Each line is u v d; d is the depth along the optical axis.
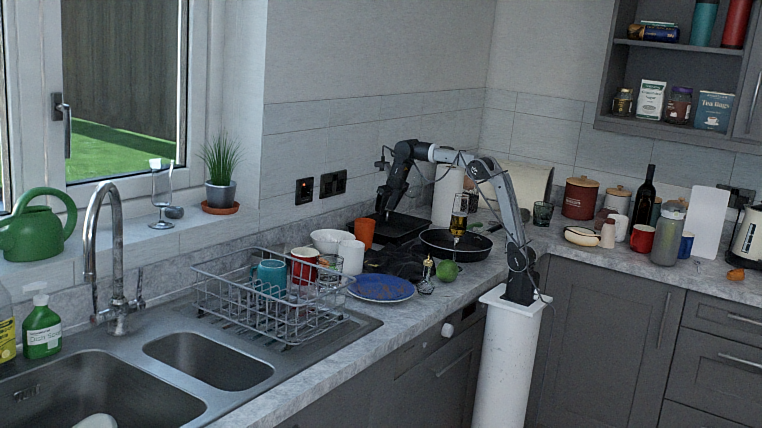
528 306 2.021
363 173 2.629
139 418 1.544
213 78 2.125
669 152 2.986
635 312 2.600
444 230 2.595
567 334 2.759
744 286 2.419
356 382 1.713
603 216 2.907
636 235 2.677
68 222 1.701
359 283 2.080
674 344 2.538
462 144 3.290
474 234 2.576
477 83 3.300
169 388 1.477
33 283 1.489
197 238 1.980
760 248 2.590
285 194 2.269
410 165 2.192
